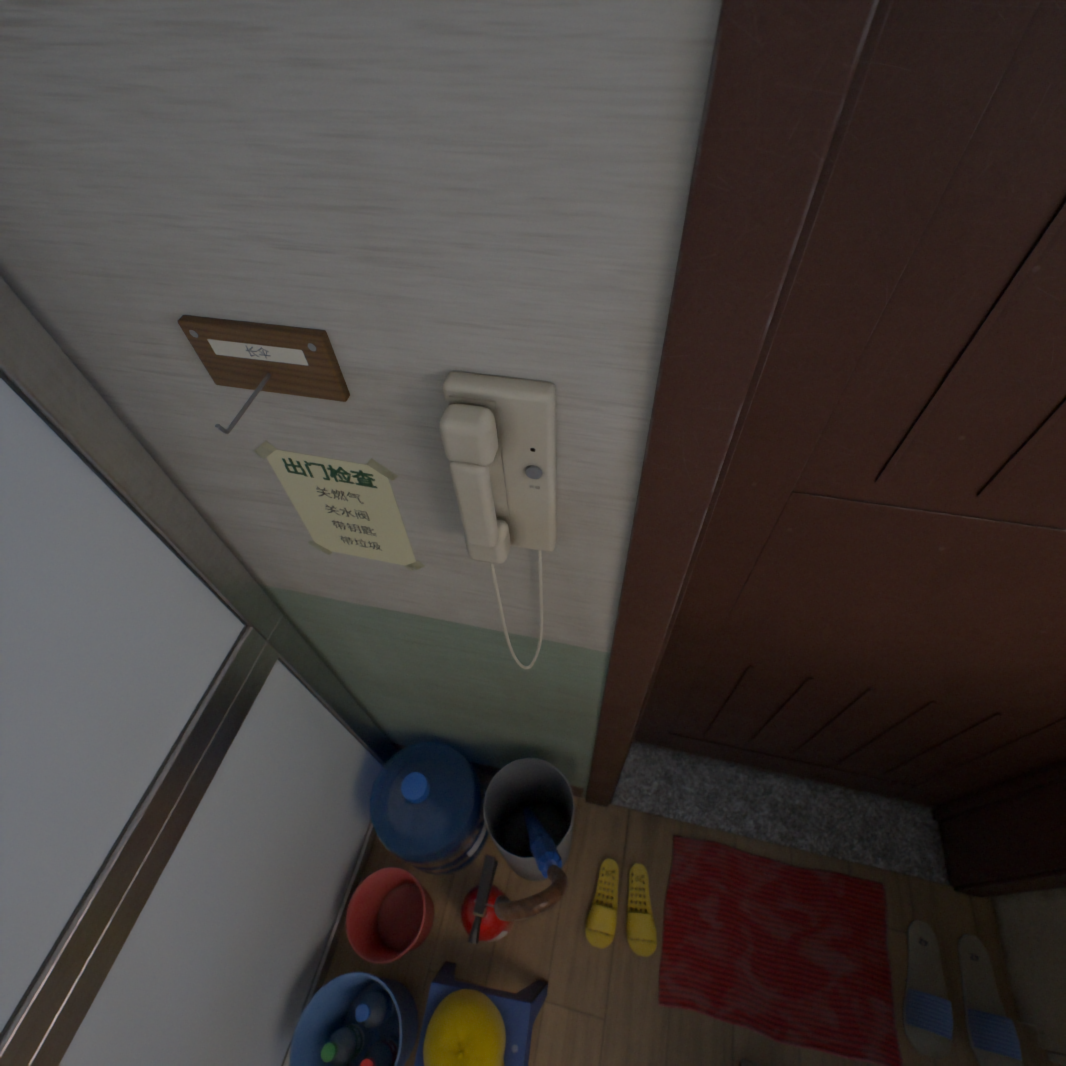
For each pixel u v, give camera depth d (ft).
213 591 2.658
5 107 1.239
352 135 1.121
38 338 1.706
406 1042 3.961
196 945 2.970
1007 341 1.753
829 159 0.976
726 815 5.269
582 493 1.833
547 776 4.452
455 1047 3.423
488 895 4.056
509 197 1.147
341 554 2.556
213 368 1.704
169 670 2.484
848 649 3.365
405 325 1.460
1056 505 2.203
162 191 1.314
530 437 1.574
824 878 4.913
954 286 1.662
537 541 1.977
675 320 1.238
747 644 3.591
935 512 2.363
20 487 1.762
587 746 4.047
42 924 2.074
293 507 2.322
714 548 2.889
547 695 3.401
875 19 0.829
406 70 1.013
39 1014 2.073
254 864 3.388
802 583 2.954
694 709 4.660
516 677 3.281
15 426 1.720
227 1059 3.436
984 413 1.963
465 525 1.759
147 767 2.448
